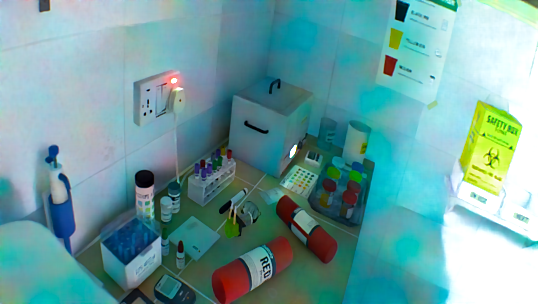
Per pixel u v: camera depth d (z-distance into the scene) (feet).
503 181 3.103
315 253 2.525
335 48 4.150
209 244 2.443
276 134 3.260
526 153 3.282
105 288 1.894
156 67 2.448
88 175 2.026
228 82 3.671
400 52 3.769
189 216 2.690
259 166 3.453
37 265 1.020
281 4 4.322
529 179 3.325
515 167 3.392
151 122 2.563
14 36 1.285
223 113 3.750
